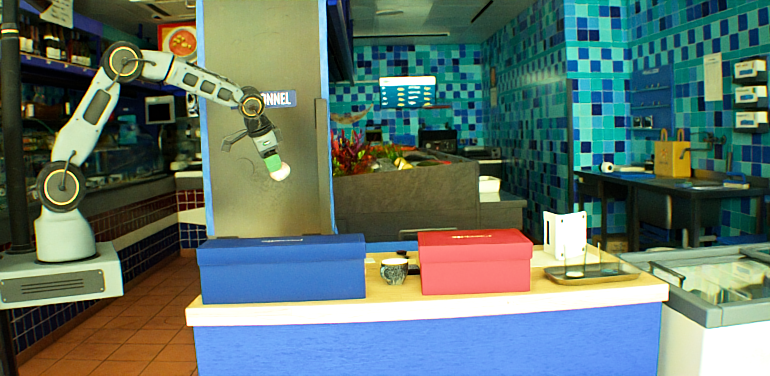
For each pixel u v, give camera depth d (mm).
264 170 1799
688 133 4087
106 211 4430
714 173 3727
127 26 6044
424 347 1282
